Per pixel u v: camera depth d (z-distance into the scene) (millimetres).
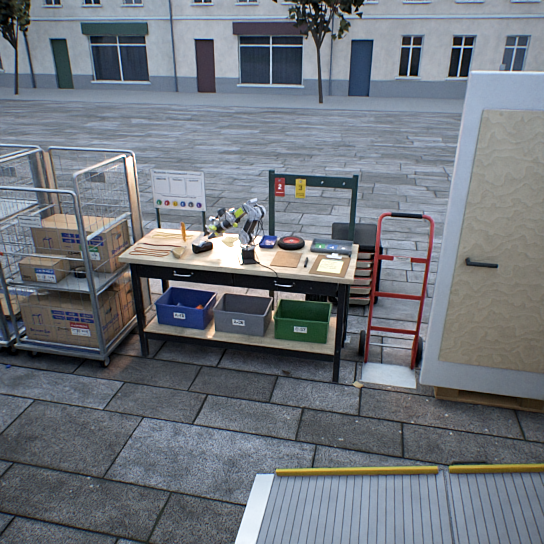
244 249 3214
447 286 2417
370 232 4488
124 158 3434
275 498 2475
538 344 2439
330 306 3538
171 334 3534
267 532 2300
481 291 2385
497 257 2299
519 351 2476
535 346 2446
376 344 3660
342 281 3005
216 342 3489
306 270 3098
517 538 1985
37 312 3449
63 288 3296
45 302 3448
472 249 2308
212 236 3367
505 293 2364
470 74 2015
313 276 3032
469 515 2130
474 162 2144
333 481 2486
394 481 2395
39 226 3049
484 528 2059
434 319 2507
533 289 2327
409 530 2134
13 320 3425
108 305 3492
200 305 3726
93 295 3195
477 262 2287
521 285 2331
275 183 3408
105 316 3388
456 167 2176
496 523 2066
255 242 3540
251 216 3073
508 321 2421
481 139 2100
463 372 2601
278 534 2275
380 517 2228
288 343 3412
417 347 3525
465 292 2404
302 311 3647
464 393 3272
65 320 3428
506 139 2079
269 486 2558
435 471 2367
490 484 2248
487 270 2335
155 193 3688
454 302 2439
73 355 3441
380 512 2252
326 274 3038
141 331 3578
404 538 2105
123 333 3670
